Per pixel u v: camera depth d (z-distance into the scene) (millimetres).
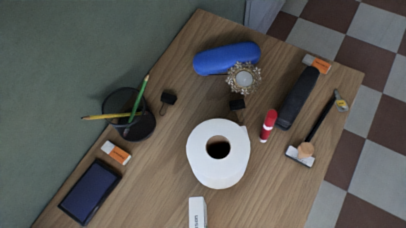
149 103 650
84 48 470
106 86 569
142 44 618
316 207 1337
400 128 1490
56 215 552
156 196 561
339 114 622
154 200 558
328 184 1380
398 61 1667
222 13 967
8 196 465
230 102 624
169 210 549
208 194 559
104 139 616
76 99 508
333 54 1704
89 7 441
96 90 547
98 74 531
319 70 668
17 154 443
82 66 485
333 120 616
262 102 641
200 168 483
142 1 552
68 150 552
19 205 498
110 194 563
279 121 597
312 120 618
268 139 603
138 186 570
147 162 591
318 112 626
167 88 665
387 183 1373
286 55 694
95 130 603
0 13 328
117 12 503
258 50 662
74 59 461
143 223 540
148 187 569
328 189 1370
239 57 652
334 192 1363
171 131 619
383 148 1447
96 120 590
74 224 544
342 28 1785
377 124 1504
